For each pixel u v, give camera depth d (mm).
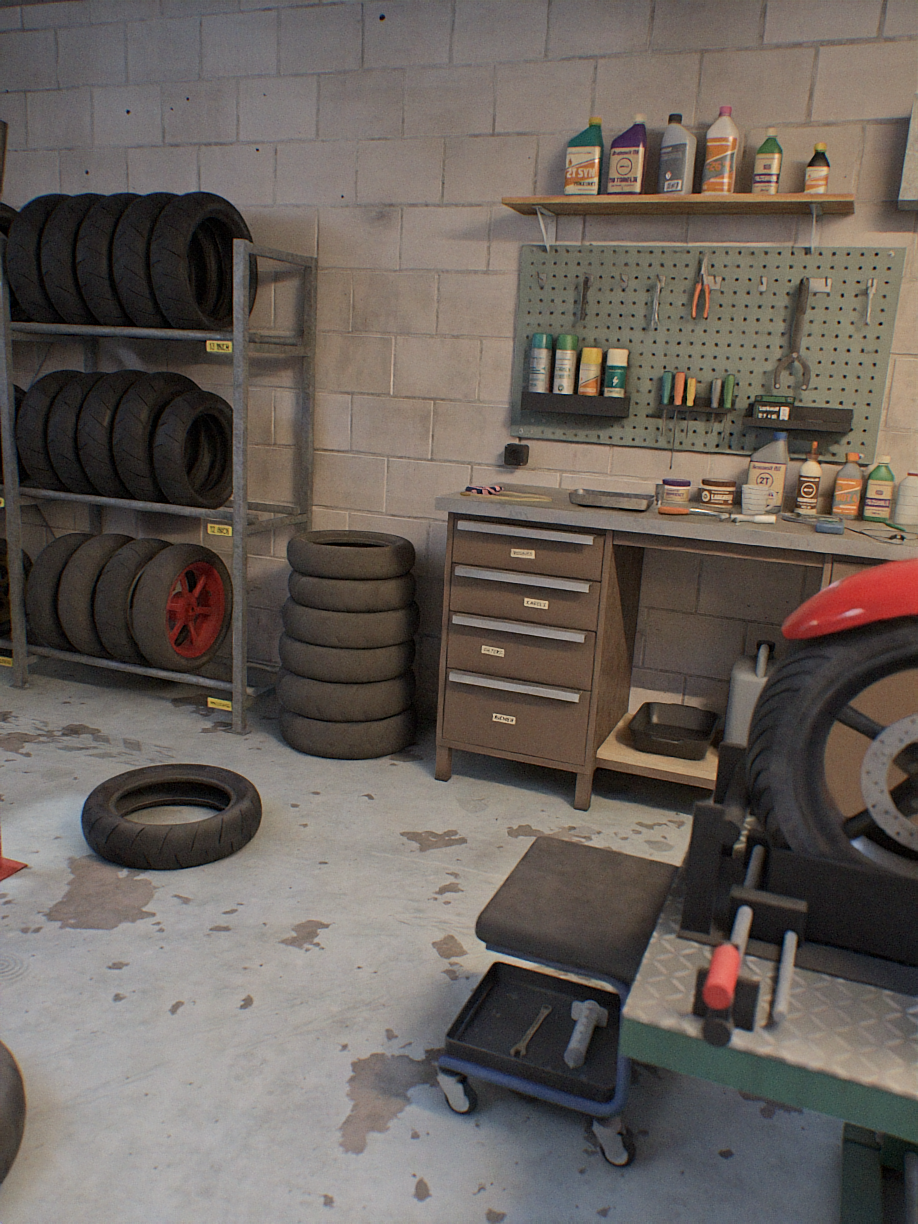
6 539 4078
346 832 2796
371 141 3377
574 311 3218
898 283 2862
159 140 3674
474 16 3170
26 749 3249
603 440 3267
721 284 3038
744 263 3003
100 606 3576
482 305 3348
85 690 3844
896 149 2816
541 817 2959
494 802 3045
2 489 3758
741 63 2917
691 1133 1744
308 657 3251
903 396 2934
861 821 1344
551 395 3215
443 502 2948
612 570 2873
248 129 3534
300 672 3286
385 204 3408
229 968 2142
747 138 2955
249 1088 1793
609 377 3147
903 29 2752
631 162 2959
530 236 3243
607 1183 1625
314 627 3220
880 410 2945
